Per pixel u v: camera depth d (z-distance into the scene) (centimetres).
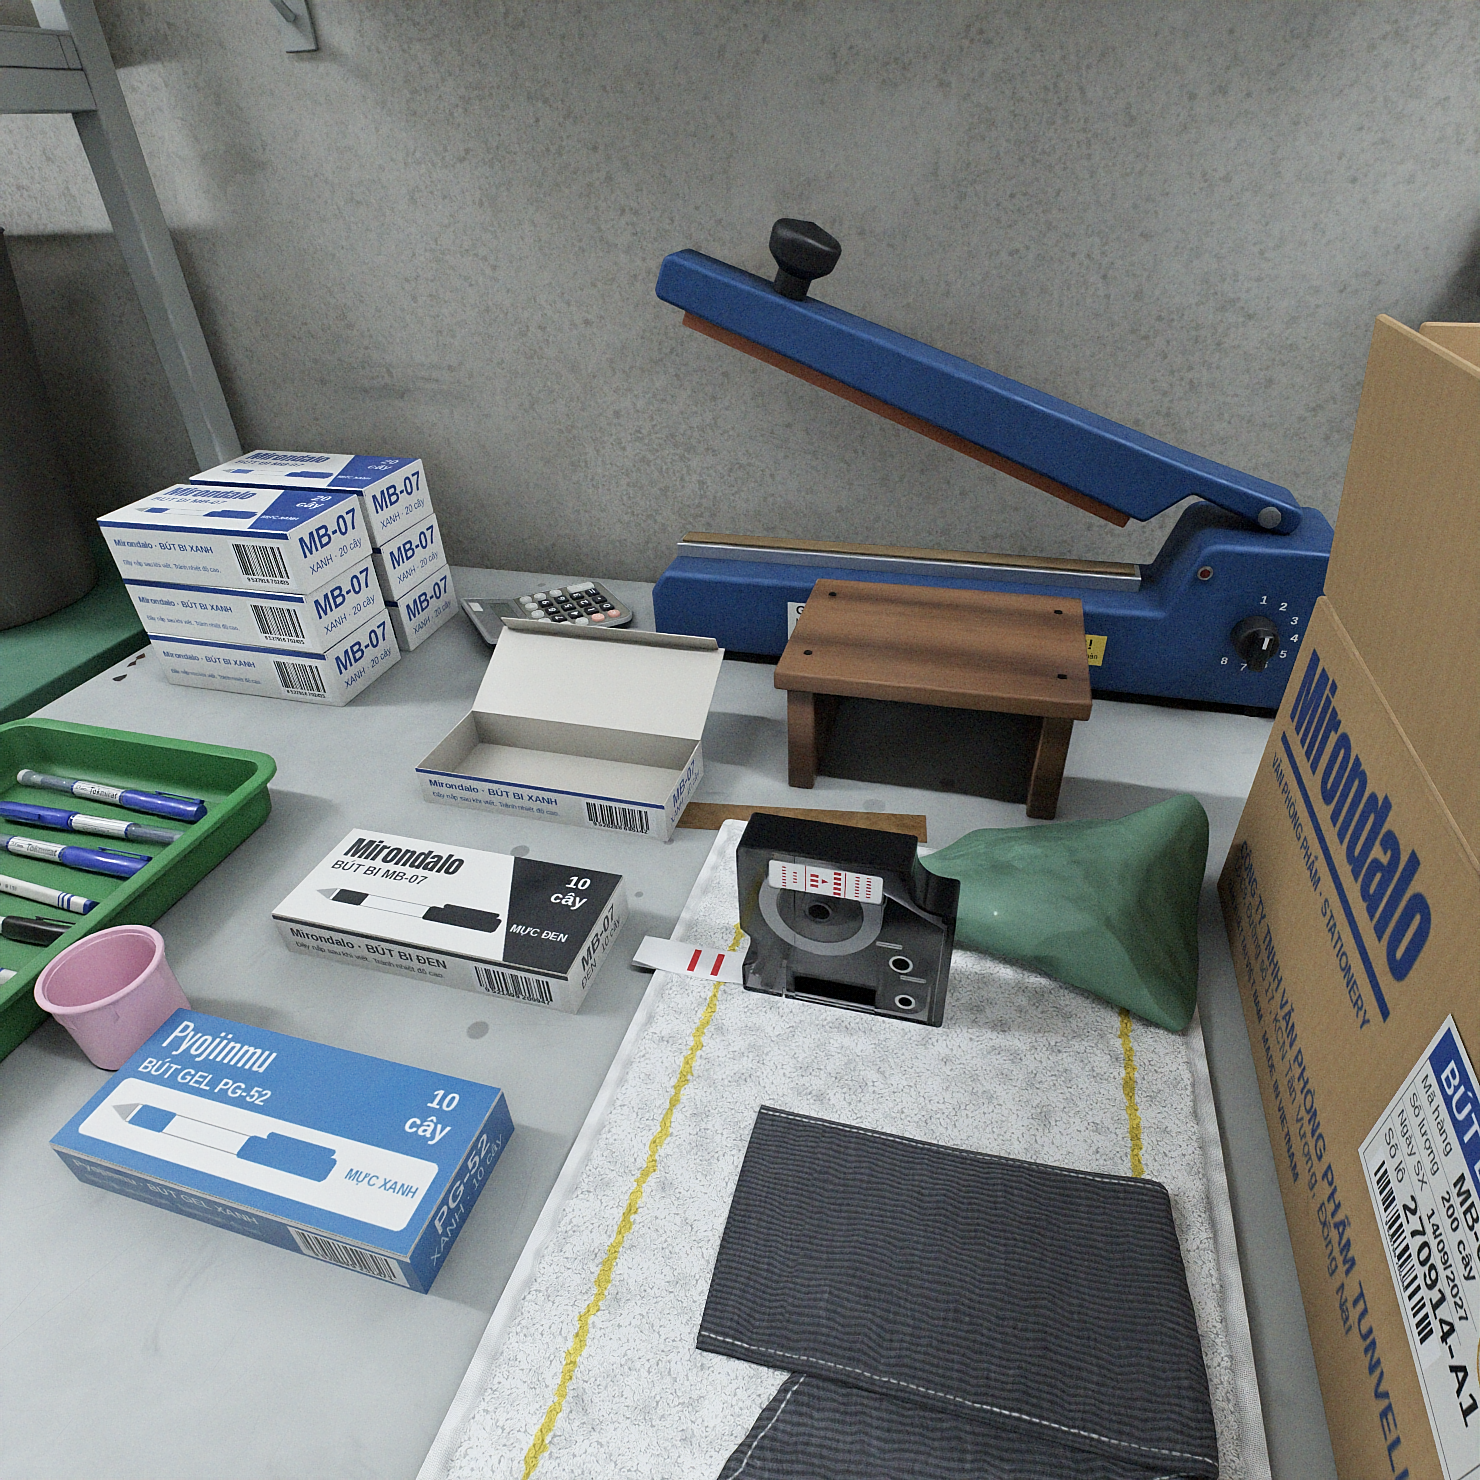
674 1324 29.6
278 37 66.6
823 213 63.4
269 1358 29.5
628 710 56.4
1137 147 56.5
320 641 61.5
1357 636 32.5
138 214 71.3
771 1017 39.9
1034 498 70.3
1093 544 71.0
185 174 74.4
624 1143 35.1
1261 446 63.9
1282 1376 28.1
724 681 65.5
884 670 49.7
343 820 53.5
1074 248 60.5
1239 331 60.5
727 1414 27.5
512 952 40.7
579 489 80.7
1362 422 32.4
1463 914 23.5
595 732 56.6
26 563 76.2
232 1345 29.9
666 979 41.9
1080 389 65.2
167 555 60.8
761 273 66.7
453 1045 39.8
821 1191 32.9
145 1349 29.9
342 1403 28.4
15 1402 28.6
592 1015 40.9
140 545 60.9
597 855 50.1
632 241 67.9
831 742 58.5
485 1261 32.0
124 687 68.0
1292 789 37.2
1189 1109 35.5
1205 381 62.7
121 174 69.5
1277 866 37.8
